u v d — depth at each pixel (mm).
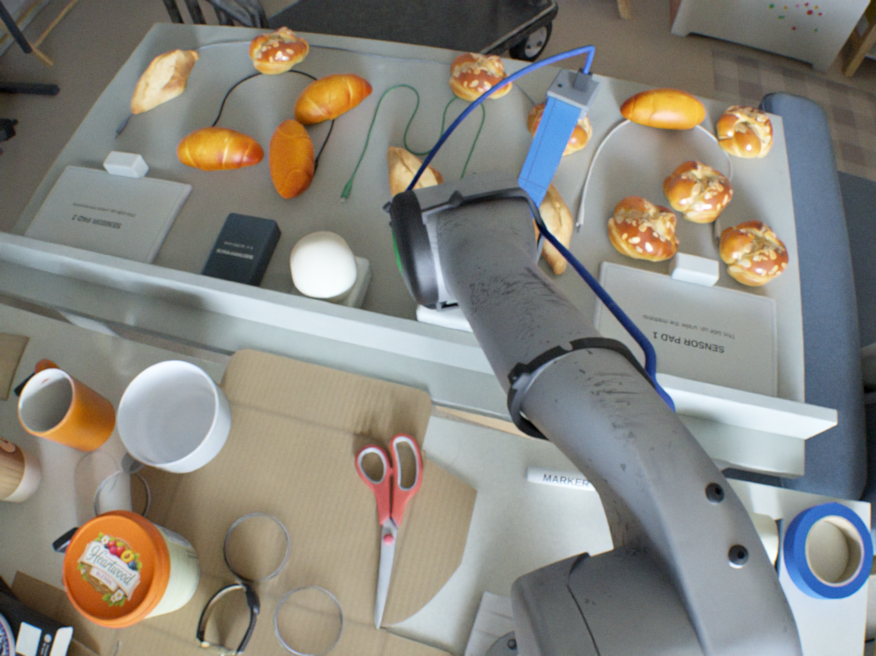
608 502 171
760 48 1992
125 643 542
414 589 572
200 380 631
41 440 646
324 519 605
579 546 590
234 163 802
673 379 598
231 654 511
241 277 704
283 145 774
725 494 145
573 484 606
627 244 726
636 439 151
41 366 599
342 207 791
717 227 758
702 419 648
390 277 740
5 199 1768
